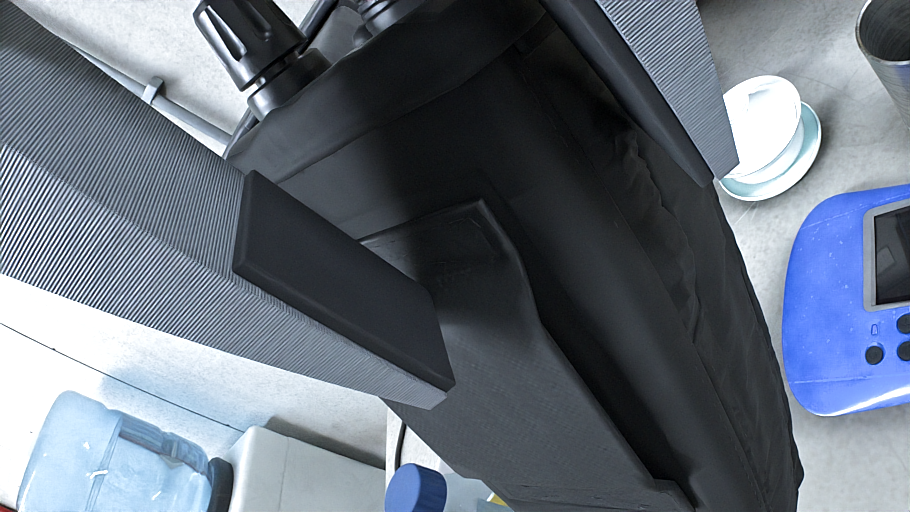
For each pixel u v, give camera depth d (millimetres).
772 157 402
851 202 346
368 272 75
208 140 759
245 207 62
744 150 423
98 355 1032
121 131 55
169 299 54
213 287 54
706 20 619
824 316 329
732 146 59
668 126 56
